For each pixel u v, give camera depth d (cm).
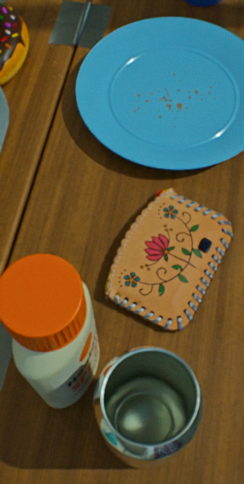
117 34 54.7
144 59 54.5
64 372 30.6
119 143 48.7
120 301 42.3
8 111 49.4
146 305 42.1
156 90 52.6
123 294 42.4
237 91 52.3
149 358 34.5
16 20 53.2
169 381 38.3
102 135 48.8
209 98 52.0
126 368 36.1
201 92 52.4
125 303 42.1
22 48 53.0
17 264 26.7
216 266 43.6
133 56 54.7
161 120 50.9
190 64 54.1
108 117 50.8
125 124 50.7
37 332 25.1
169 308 41.8
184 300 42.2
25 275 26.5
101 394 28.8
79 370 33.4
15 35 52.2
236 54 53.7
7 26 52.7
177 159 47.9
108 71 53.5
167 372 36.4
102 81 52.8
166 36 55.4
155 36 55.3
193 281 43.0
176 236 44.4
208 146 49.1
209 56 54.5
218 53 54.4
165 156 48.2
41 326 25.2
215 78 53.2
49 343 26.4
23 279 26.4
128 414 38.3
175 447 28.5
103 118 50.5
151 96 52.3
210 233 44.8
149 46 55.2
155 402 38.8
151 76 53.5
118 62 54.2
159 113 51.3
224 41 54.4
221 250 44.1
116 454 33.2
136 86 52.9
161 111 51.4
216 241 44.6
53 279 26.3
